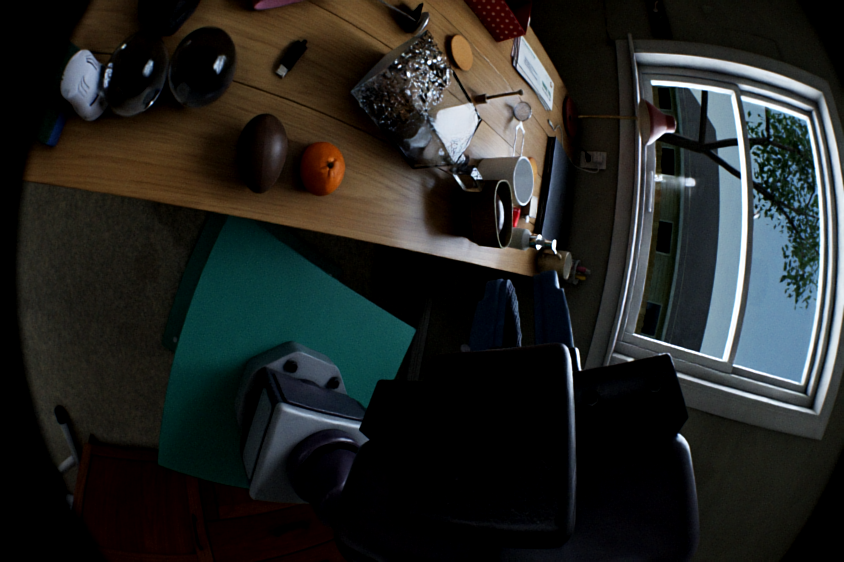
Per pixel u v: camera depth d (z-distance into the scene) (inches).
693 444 21.75
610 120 34.85
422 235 18.11
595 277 36.12
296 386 14.09
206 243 26.58
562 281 39.69
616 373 2.29
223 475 12.64
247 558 13.78
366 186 14.32
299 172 11.33
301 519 23.29
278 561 15.74
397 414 2.94
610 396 2.15
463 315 52.13
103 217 12.99
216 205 8.57
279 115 9.85
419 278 58.43
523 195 21.54
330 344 19.75
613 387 2.20
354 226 14.25
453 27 16.22
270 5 7.36
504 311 4.06
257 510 21.06
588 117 33.34
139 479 11.38
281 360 15.12
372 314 22.43
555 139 30.06
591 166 37.09
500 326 3.85
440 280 56.98
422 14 12.83
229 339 13.57
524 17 18.47
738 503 12.55
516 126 23.31
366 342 22.39
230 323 13.57
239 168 8.28
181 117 6.29
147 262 19.85
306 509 25.26
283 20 8.27
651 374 2.07
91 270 11.89
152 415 19.62
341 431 13.38
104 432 10.79
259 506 21.84
